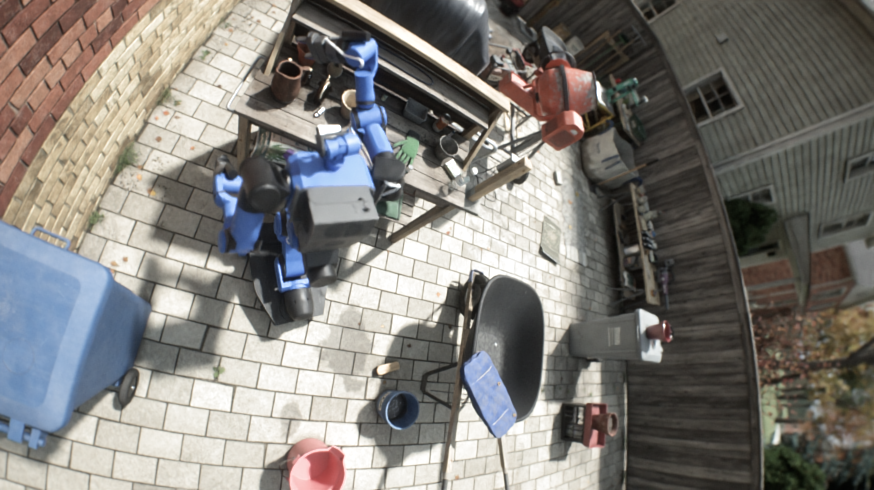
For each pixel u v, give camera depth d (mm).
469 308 2378
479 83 1560
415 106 1695
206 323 1523
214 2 1681
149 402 1219
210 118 1787
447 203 1719
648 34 5120
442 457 2164
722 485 2579
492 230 3176
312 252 1079
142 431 1150
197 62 1785
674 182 4352
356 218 865
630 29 5128
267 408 1593
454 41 2164
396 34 1282
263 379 1630
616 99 4612
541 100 2783
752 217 4174
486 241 3081
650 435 3512
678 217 4166
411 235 2563
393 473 1913
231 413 1466
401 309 2327
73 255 654
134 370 1144
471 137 1919
